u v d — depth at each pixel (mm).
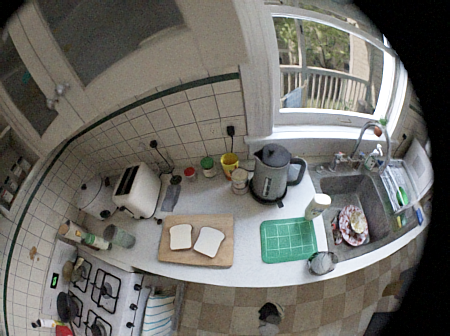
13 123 265
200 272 487
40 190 598
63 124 293
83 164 938
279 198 535
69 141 804
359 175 406
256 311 846
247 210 573
